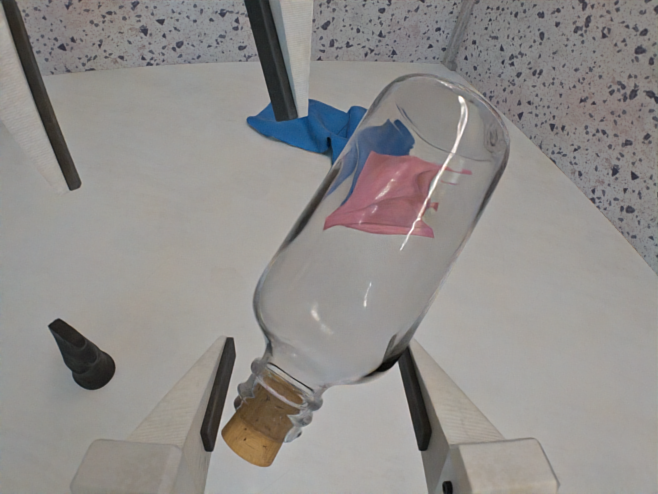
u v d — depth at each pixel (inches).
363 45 33.60
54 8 23.28
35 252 16.37
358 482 12.49
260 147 23.74
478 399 15.07
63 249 16.74
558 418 14.88
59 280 15.69
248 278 17.32
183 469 2.60
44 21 23.63
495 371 16.01
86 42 25.84
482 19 32.20
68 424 12.12
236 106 26.48
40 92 2.15
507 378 15.86
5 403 12.06
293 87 2.98
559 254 21.52
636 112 21.50
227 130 24.44
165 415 3.03
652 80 20.07
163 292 16.18
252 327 15.78
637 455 14.05
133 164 21.13
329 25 31.23
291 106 3.05
